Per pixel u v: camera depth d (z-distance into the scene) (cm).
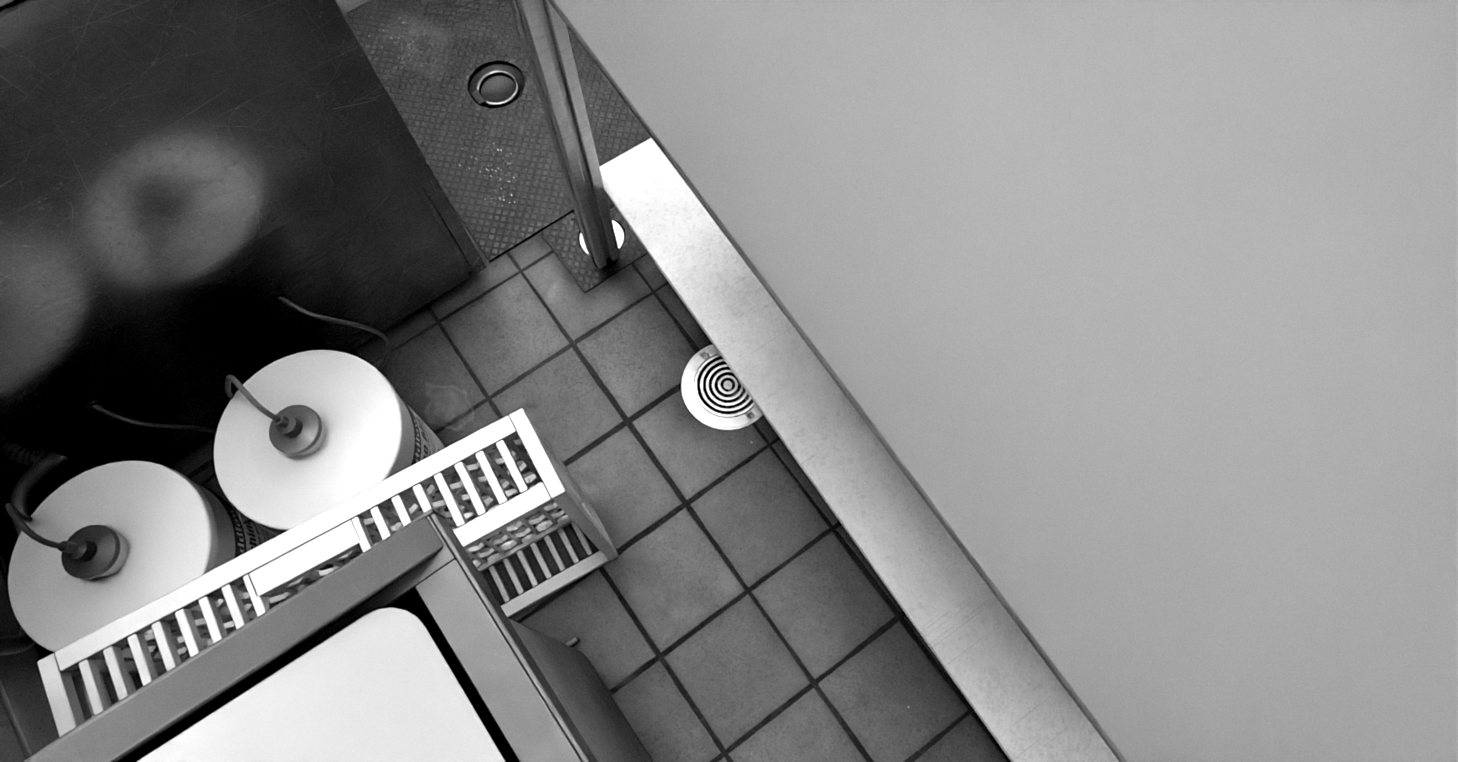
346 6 170.1
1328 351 23.4
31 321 97.9
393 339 147.6
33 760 45.9
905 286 44.1
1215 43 21.3
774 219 55.4
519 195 156.4
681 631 132.6
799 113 43.7
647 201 130.2
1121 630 44.3
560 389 145.0
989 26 28.0
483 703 61.0
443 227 132.9
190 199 97.8
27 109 78.8
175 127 89.4
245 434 112.8
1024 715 107.4
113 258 97.8
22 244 89.5
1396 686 28.5
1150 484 34.5
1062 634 51.6
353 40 94.1
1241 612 33.9
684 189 130.9
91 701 82.5
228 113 91.9
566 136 113.9
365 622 57.1
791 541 137.2
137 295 104.3
